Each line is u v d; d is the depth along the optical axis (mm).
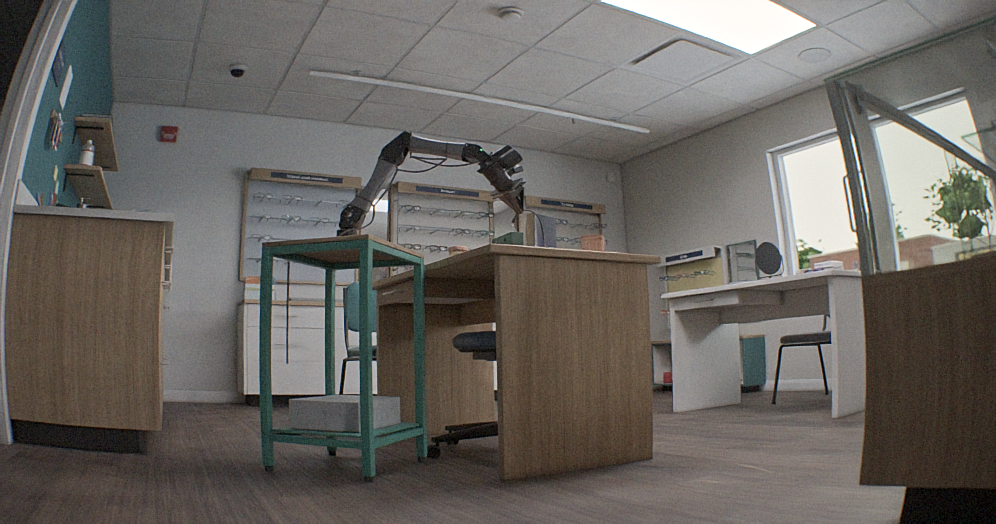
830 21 3049
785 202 4384
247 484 1490
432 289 2274
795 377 4067
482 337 2111
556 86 4211
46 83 1855
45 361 1664
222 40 3323
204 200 4234
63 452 1570
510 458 1670
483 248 1773
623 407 1870
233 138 4403
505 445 1671
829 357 3833
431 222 4978
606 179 5896
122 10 2786
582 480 1606
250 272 4276
